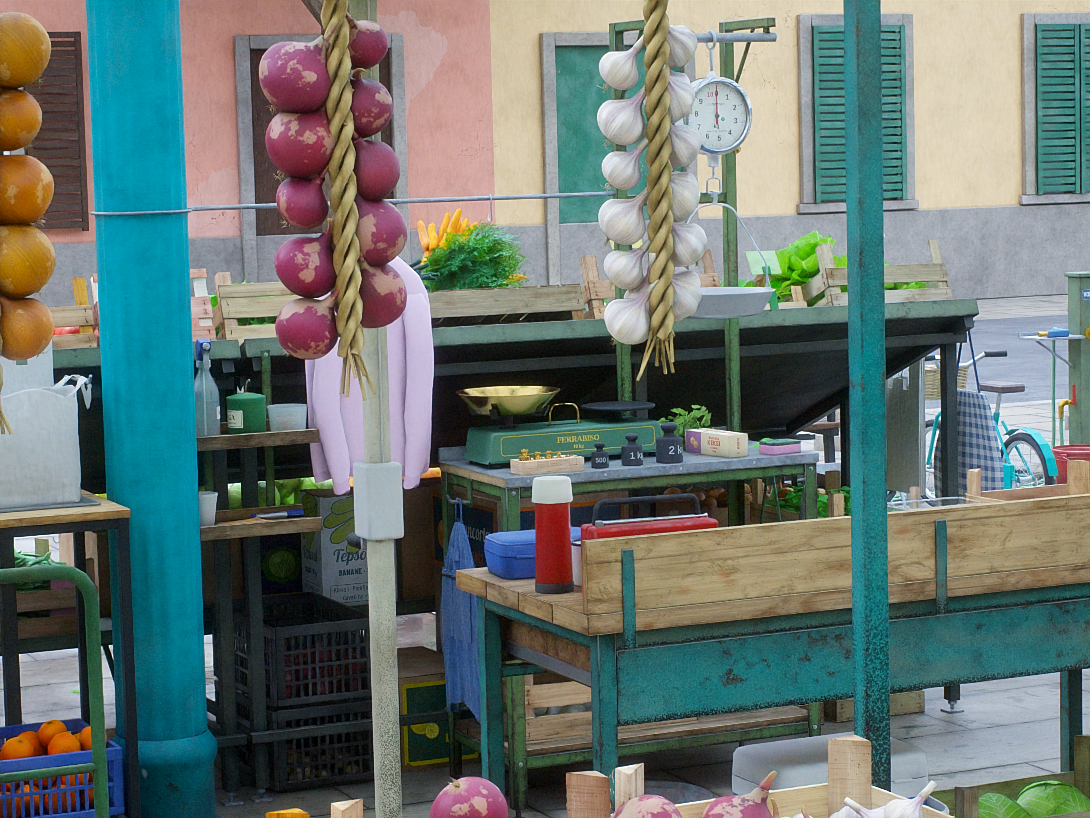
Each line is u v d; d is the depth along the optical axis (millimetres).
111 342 6457
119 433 6475
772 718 7079
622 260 2846
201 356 6707
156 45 6389
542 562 4987
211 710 7398
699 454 7091
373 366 4793
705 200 7304
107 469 6522
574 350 7354
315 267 2696
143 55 6372
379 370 4792
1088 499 5167
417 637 9348
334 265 2709
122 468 6482
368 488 4794
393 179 2725
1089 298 12670
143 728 6528
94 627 4963
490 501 7365
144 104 6384
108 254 6436
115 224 6416
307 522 6782
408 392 6935
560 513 4976
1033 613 5165
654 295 2853
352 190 2702
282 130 2683
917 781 5273
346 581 7791
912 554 5016
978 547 5074
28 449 6336
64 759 6320
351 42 2716
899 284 7772
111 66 6375
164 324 6448
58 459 6375
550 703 6874
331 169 2699
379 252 2720
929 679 5081
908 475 8193
